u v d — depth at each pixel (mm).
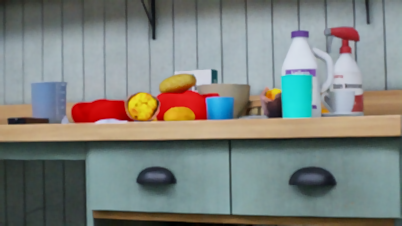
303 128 1317
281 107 1621
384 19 1907
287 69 1524
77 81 2280
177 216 1461
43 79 2332
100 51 2249
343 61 1761
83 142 1555
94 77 2255
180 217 1458
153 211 1463
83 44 2279
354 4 1941
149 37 2185
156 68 2170
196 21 2125
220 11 2095
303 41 1546
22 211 2352
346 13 1945
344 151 1312
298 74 1379
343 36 1775
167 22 2160
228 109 1556
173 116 1501
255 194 1378
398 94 1865
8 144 1635
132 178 1485
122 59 2217
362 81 1766
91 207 1522
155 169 1454
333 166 1319
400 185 1287
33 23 2356
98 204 1515
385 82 1900
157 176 1436
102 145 1515
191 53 2125
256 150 1379
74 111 1959
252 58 2049
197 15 2121
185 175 1437
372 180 1290
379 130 1261
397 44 1887
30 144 1611
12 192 2370
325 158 1326
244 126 1362
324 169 1323
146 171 1458
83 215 2257
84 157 1553
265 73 2032
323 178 1306
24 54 2367
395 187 1273
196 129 1402
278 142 1363
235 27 2073
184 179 1438
